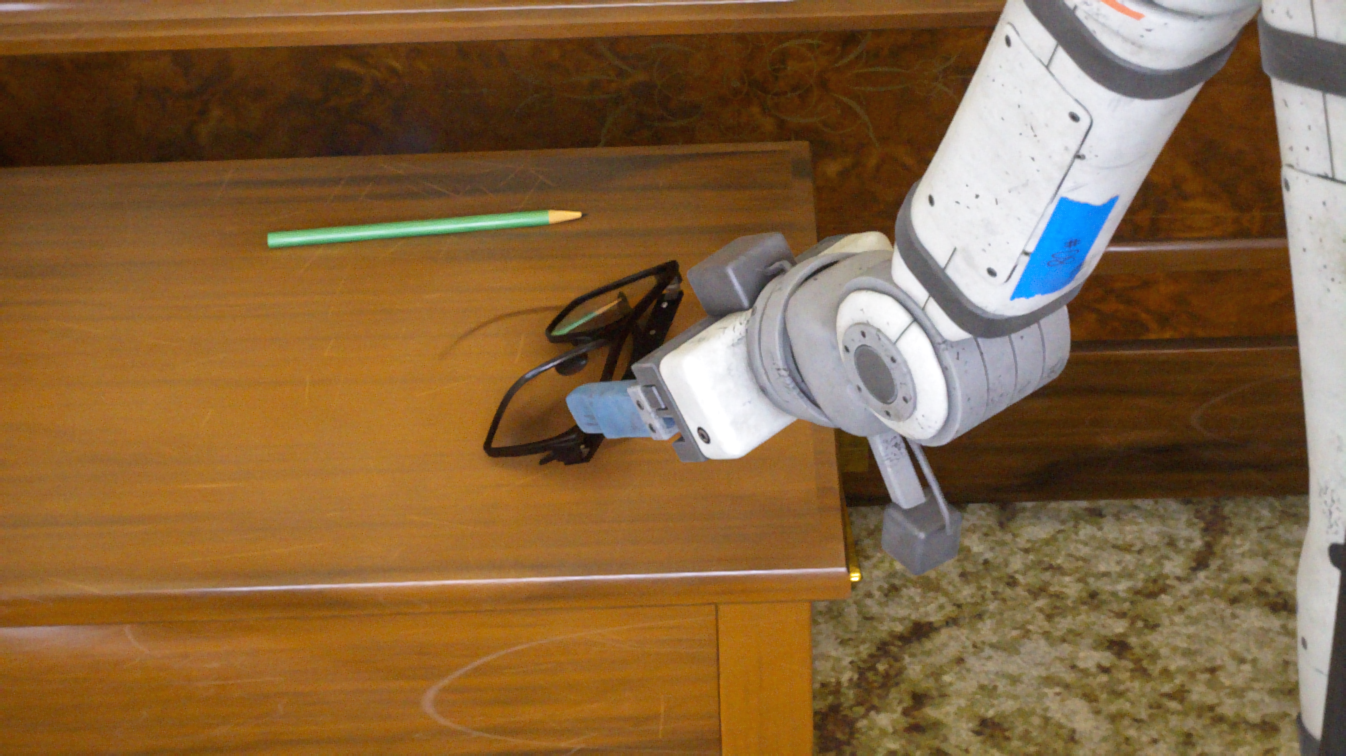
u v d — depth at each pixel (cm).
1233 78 198.7
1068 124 100.9
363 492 139.0
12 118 200.4
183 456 141.6
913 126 200.8
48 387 146.3
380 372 146.4
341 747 141.6
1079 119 100.4
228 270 153.7
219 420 143.7
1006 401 116.2
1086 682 209.0
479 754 142.0
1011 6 101.2
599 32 156.6
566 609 135.2
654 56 197.7
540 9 156.6
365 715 140.5
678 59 197.8
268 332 149.3
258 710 140.2
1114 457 215.2
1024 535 221.8
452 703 140.1
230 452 141.7
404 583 134.0
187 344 148.7
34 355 148.4
